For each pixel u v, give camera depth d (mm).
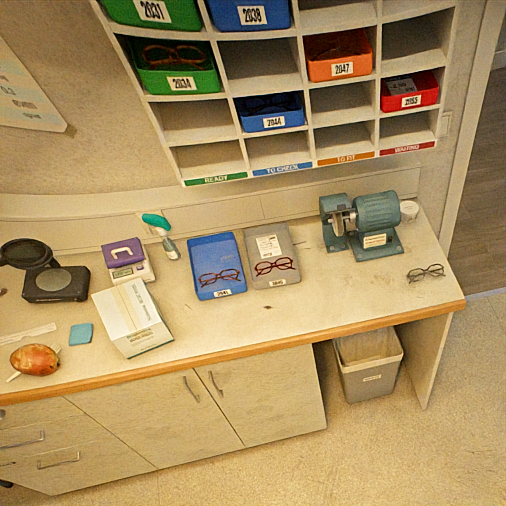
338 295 1509
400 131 1369
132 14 1000
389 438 2250
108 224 1501
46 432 1554
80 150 1406
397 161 1619
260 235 1620
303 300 1496
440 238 2084
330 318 1464
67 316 1446
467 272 2768
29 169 1433
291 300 1495
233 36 1043
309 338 1436
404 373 2429
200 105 1243
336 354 2027
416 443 2240
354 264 1573
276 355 1518
